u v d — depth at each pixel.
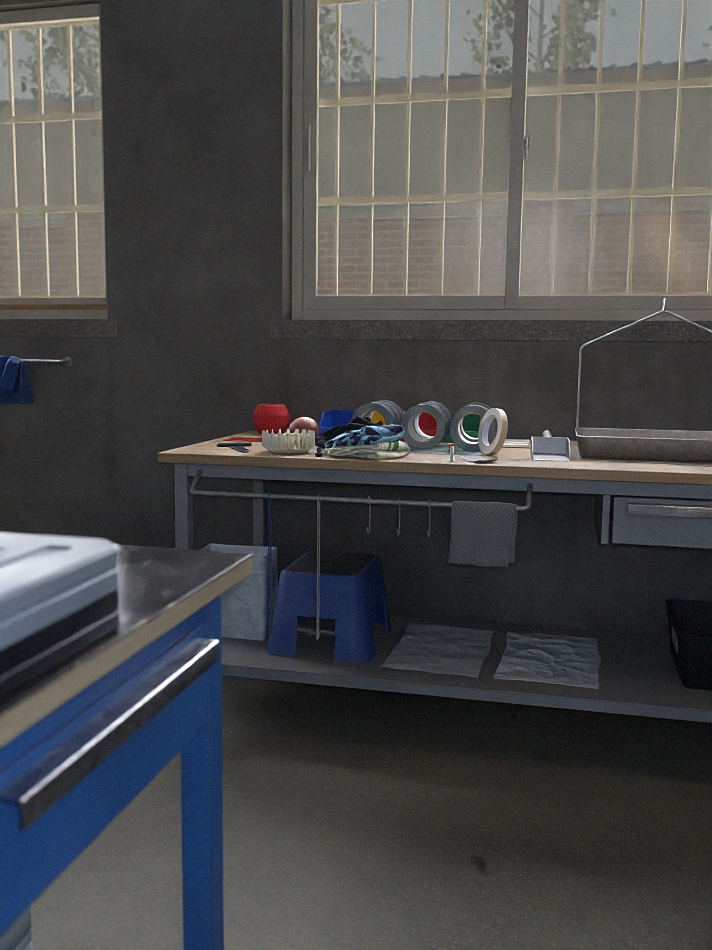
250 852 1.812
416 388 2.754
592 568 2.700
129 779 0.877
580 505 2.685
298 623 2.677
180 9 2.776
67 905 1.632
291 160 2.849
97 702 0.812
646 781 2.134
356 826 1.916
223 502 2.947
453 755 2.261
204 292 2.872
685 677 2.183
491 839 1.871
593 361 2.625
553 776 2.154
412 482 2.110
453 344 2.712
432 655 2.404
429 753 2.271
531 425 2.689
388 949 1.521
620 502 2.007
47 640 0.688
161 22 2.795
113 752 0.842
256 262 2.820
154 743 0.929
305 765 2.197
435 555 2.806
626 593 2.686
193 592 0.936
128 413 2.985
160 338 2.926
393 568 2.842
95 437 3.023
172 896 1.663
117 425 2.999
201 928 1.119
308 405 2.839
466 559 2.026
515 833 1.895
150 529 3.019
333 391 2.815
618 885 1.713
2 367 2.996
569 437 2.668
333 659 2.365
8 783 0.679
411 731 2.403
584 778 2.146
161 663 0.938
